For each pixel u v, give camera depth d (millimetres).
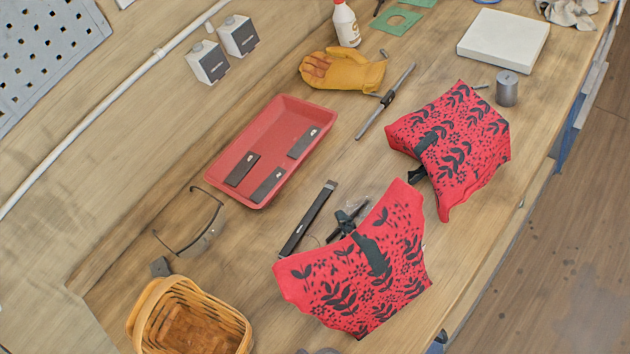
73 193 865
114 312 899
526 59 973
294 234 884
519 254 1614
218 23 976
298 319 786
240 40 969
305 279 636
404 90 1058
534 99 934
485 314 1519
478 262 755
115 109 869
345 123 1044
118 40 808
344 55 1134
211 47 931
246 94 1116
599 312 1375
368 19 1278
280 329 783
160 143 996
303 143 1028
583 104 1518
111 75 830
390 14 1261
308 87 1159
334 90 1124
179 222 1002
